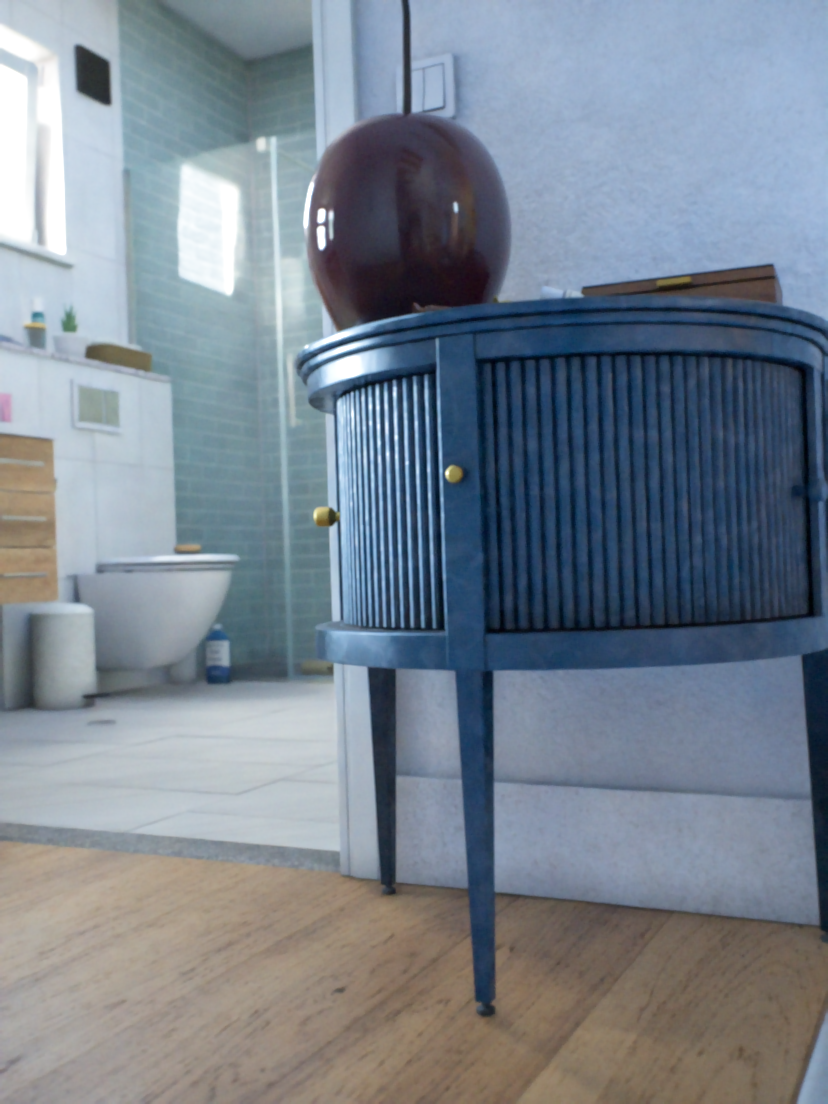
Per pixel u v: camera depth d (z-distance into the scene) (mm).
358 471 1213
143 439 4289
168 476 4414
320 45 1570
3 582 3325
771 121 1326
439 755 1511
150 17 4741
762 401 1118
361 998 1121
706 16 1357
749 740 1340
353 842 1549
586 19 1419
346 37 1546
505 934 1298
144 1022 1082
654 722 1387
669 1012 1064
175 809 2029
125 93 4581
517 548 1061
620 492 1054
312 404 1320
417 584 1134
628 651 1036
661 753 1384
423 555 1125
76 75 4322
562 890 1420
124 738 2927
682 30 1369
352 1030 1045
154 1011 1108
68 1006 1129
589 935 1286
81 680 3627
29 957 1279
